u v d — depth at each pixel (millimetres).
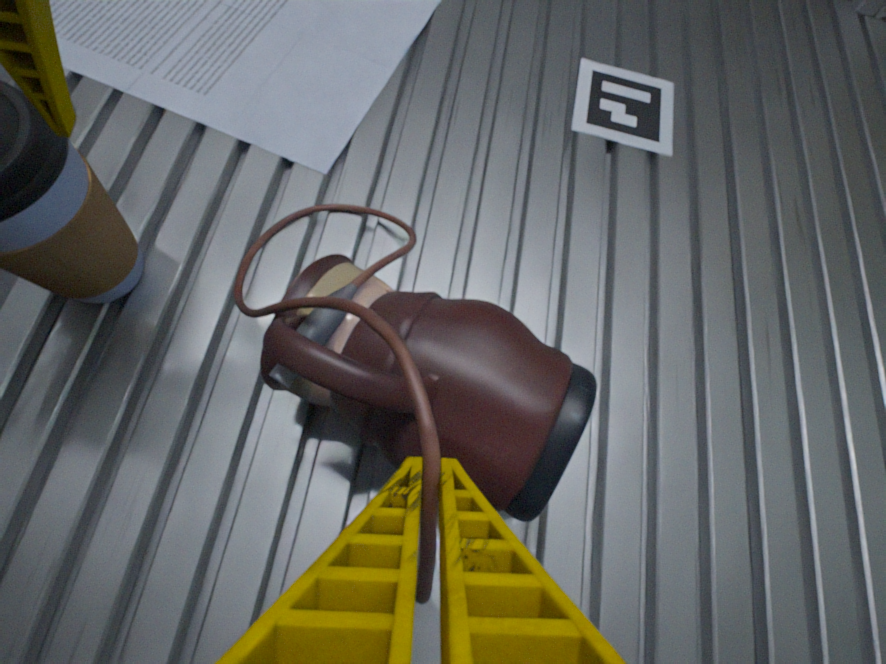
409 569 73
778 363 296
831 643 240
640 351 287
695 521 255
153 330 257
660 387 280
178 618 212
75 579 212
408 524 86
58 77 147
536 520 257
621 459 262
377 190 320
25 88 142
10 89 175
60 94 151
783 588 247
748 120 371
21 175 169
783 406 285
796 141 379
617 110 357
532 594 71
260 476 237
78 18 328
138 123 303
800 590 248
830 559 256
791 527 259
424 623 223
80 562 224
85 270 220
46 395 238
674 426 273
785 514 262
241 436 244
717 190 341
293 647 60
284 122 316
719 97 394
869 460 279
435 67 351
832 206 349
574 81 380
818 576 252
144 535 224
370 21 360
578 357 281
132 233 251
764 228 333
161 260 272
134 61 320
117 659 213
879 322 317
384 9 366
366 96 333
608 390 277
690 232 339
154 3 341
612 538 246
